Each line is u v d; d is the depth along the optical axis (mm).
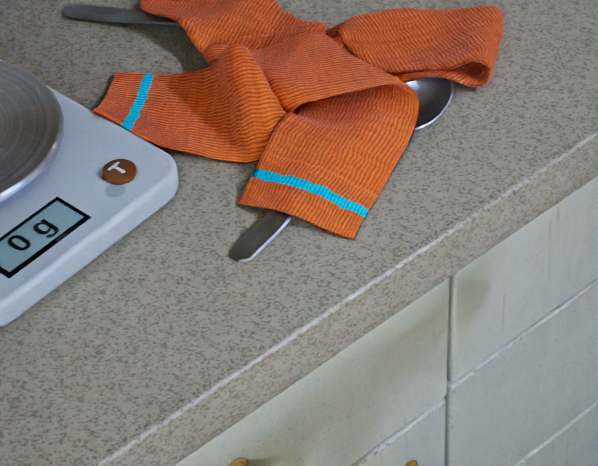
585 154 1034
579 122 1040
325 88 1028
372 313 962
